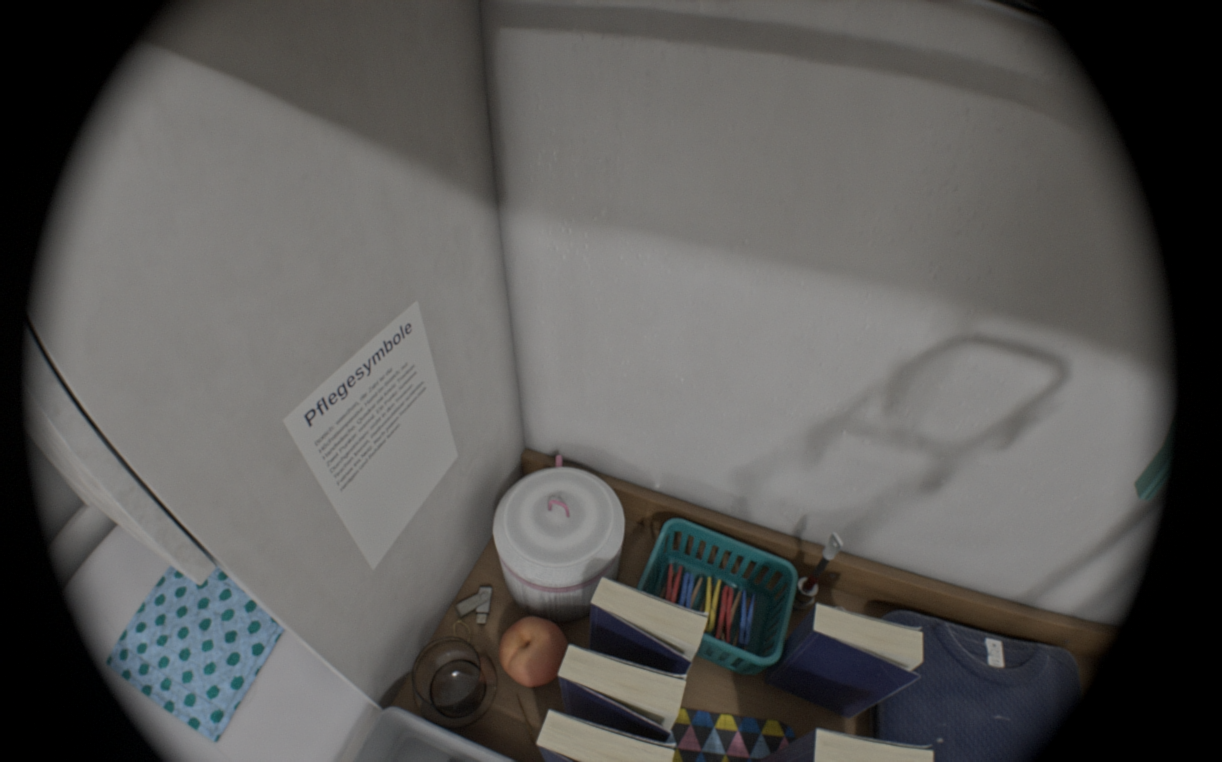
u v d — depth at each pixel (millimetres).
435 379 478
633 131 407
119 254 196
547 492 622
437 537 568
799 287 441
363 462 408
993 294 378
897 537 593
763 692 579
